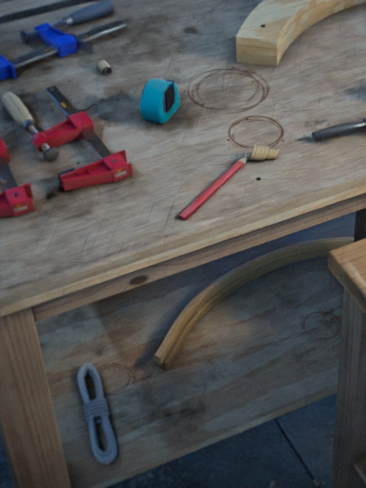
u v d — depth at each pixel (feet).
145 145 5.574
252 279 7.485
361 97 5.882
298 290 7.400
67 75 6.106
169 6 6.701
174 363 6.903
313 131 5.645
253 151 5.394
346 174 5.357
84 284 4.913
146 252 4.965
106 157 5.356
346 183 5.315
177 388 6.740
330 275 7.510
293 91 5.938
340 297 7.339
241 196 5.237
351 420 6.026
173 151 5.530
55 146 5.554
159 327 7.152
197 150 5.533
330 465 7.295
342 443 6.285
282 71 6.099
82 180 5.271
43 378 5.375
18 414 5.456
